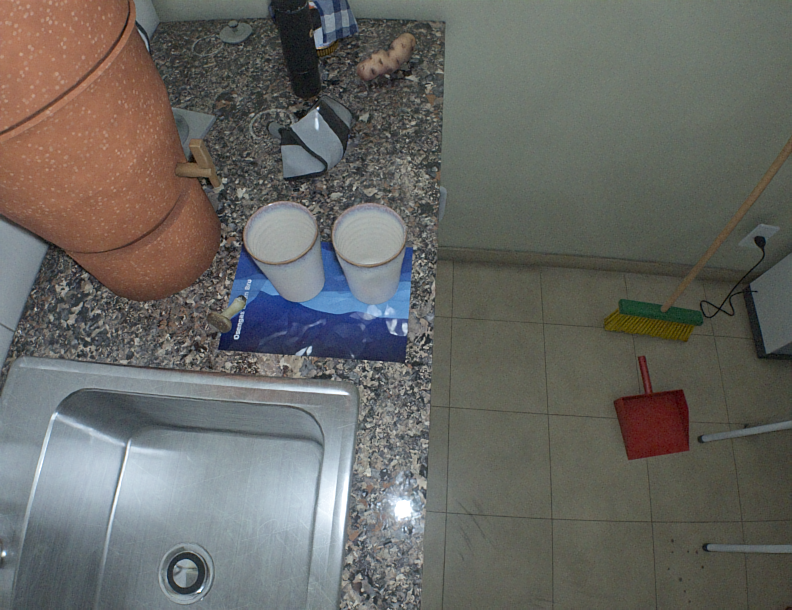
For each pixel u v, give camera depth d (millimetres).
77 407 586
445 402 1489
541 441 1440
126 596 621
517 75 972
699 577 1272
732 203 1272
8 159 332
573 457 1420
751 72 869
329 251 646
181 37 847
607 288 1651
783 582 1250
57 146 348
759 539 1307
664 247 1521
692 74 905
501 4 823
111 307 614
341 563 491
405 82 782
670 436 1438
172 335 598
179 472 693
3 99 286
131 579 631
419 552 498
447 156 1224
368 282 537
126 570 635
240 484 687
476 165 1247
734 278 1633
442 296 1638
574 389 1505
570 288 1650
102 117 364
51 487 546
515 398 1494
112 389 566
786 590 1240
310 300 616
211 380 570
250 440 713
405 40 766
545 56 920
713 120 1010
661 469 1401
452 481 1394
